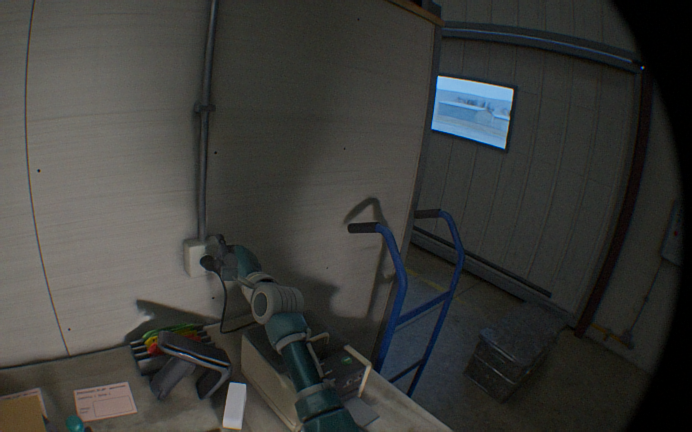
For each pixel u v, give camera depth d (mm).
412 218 1382
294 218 1028
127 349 828
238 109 806
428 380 1975
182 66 691
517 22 2413
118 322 821
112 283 778
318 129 959
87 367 736
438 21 1064
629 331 1841
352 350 743
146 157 725
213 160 821
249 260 716
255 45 763
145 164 730
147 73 654
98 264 742
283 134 903
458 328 2500
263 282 654
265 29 759
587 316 2201
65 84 563
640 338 1755
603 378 1737
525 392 1783
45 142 582
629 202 1801
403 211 1330
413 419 690
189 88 720
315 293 1205
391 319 967
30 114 542
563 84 2228
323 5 813
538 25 2243
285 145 919
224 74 752
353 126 1027
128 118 670
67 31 519
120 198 723
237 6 697
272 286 612
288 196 986
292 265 1092
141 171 730
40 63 514
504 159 2932
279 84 840
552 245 2613
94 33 554
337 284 1255
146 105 681
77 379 691
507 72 2684
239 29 725
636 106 1614
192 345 709
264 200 946
